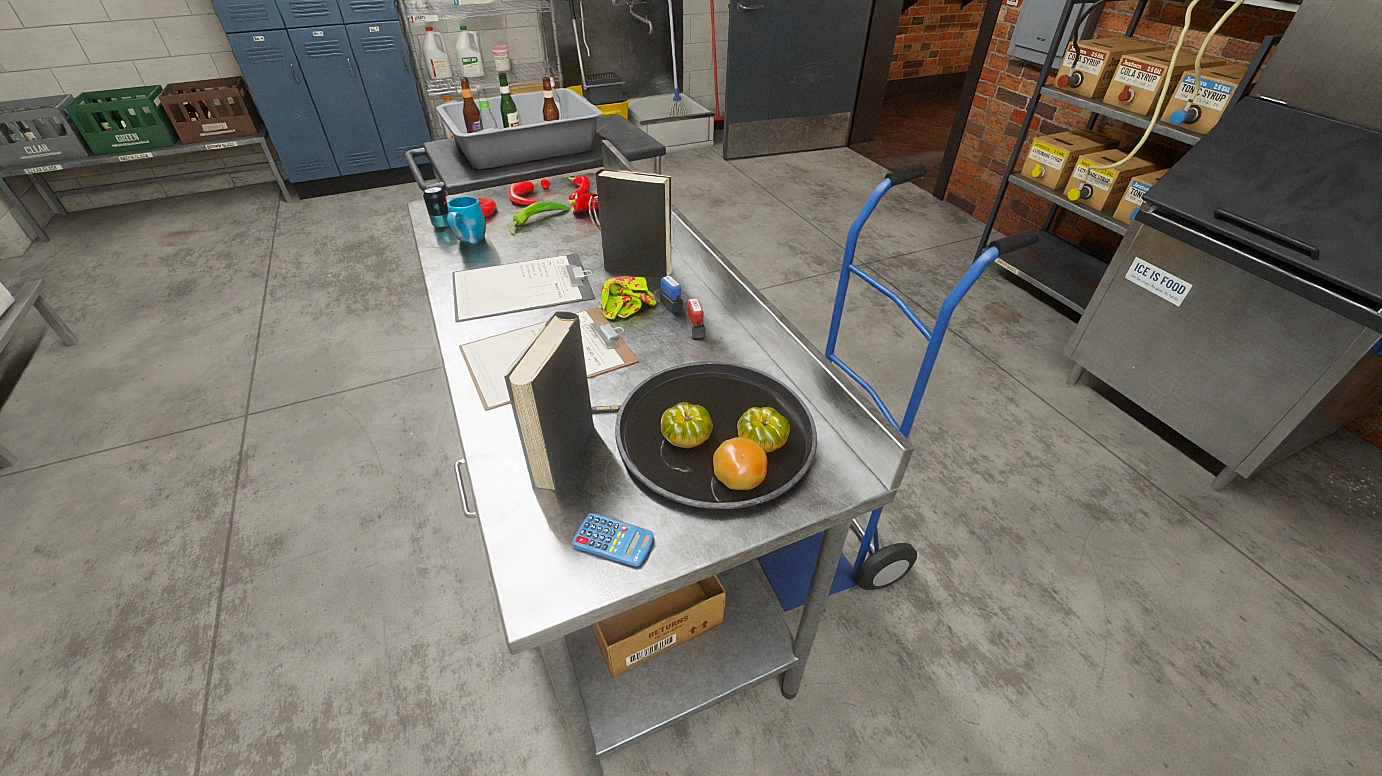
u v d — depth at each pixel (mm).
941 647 1700
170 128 3493
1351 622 1759
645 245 1423
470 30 4080
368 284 3130
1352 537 1990
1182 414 2119
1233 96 2018
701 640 1459
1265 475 2196
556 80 4056
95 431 2304
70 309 2936
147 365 2612
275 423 2349
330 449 2248
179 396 2462
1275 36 1885
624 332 1303
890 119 5286
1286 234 1723
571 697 1034
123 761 1453
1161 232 2023
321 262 3299
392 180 4075
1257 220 1781
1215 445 2045
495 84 4348
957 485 2149
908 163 4496
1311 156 1746
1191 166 1949
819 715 1560
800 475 973
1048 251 3147
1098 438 2334
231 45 3264
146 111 3627
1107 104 2441
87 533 1952
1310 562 1916
